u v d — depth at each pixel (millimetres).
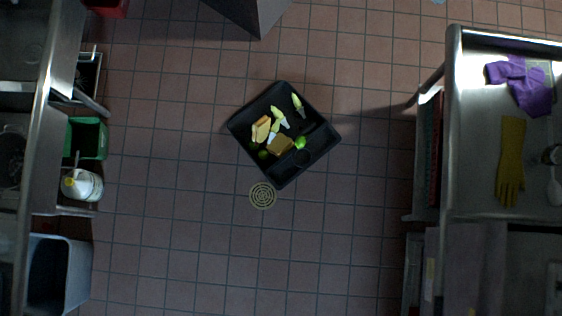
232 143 2581
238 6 2375
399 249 2510
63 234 2515
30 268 2236
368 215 2533
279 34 2661
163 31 2664
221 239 2515
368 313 2466
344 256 2505
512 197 1674
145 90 2619
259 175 2559
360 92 2619
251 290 2481
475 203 1677
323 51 2649
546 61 1746
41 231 2516
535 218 1467
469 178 1689
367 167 2566
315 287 2484
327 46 2653
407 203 2541
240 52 2647
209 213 2533
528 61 1745
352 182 2555
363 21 2673
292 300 2475
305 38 2658
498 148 1703
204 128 2591
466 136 1708
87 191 2327
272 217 2531
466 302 1398
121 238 2514
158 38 2658
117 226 2522
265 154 2513
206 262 2499
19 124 1854
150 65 2637
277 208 2537
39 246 2315
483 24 2676
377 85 2624
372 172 2562
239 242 2514
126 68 2635
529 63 1744
